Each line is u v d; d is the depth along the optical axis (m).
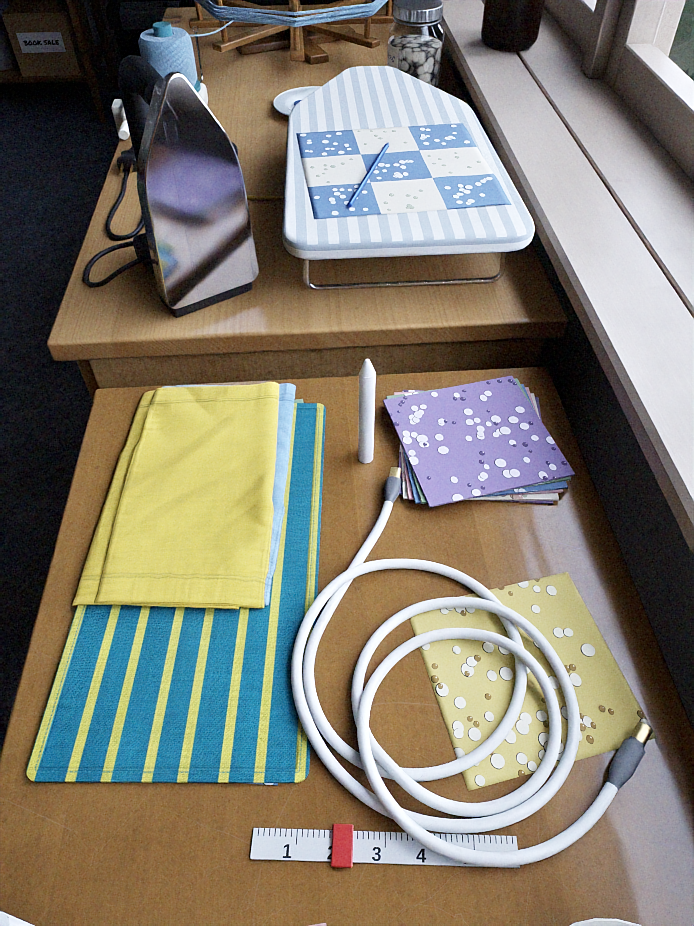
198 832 0.393
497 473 0.557
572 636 0.474
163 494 0.544
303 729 0.429
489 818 0.391
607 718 0.436
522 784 0.410
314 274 0.737
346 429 0.609
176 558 0.504
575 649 0.468
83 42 2.654
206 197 0.611
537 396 0.638
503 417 0.600
